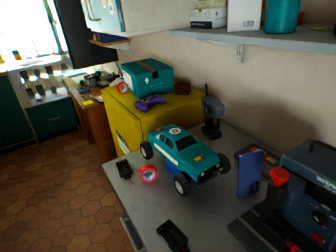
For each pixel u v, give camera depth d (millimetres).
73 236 1617
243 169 627
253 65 850
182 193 647
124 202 706
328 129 686
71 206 1869
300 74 706
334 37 432
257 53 818
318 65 652
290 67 727
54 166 2383
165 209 666
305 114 734
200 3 746
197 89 1180
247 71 884
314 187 473
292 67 721
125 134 1162
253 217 598
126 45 1850
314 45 413
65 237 1616
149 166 750
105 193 1963
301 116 749
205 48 1056
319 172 459
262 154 619
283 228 513
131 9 767
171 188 739
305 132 755
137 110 1021
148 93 1125
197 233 588
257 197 672
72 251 1517
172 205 677
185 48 1195
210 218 624
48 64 2537
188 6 872
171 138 725
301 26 591
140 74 1067
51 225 1720
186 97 1099
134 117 967
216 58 1013
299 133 775
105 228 1650
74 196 1967
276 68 771
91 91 2137
